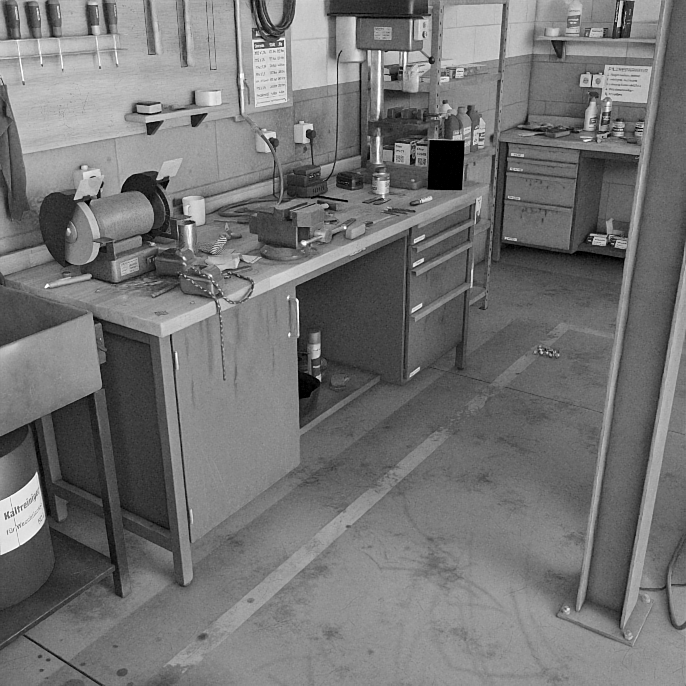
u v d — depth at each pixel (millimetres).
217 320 2351
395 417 3518
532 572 2576
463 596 2475
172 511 2409
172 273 2432
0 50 2315
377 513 2871
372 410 3578
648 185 1940
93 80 2601
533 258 5606
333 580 2545
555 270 5363
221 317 2274
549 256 5646
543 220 5237
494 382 3829
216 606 2439
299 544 2712
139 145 2841
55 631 2346
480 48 4833
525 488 3012
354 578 2553
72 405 2594
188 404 2327
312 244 2557
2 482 2135
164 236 2519
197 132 3059
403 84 3481
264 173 3437
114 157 2762
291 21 3251
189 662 2235
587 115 5259
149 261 2465
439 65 3629
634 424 2166
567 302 4811
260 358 2564
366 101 3875
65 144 2568
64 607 2438
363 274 3393
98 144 2695
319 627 2357
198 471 2433
